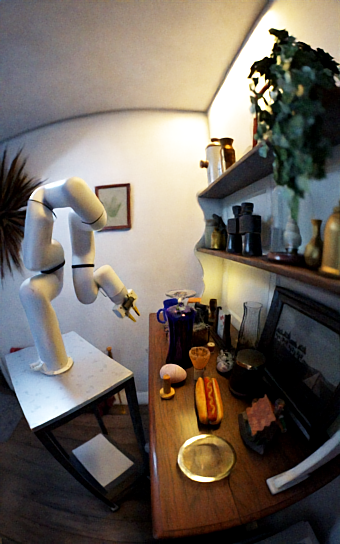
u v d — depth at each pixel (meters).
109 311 1.289
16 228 1.042
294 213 0.237
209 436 0.306
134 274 1.243
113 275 0.661
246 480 0.204
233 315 0.878
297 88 0.111
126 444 1.067
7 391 1.361
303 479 0.159
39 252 0.427
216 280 1.016
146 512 0.538
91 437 1.091
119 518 0.476
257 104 0.215
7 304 1.207
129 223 1.145
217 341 0.730
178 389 0.492
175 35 0.317
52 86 0.534
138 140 1.026
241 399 0.429
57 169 1.019
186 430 0.350
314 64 0.091
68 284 1.219
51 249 0.467
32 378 0.458
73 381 0.478
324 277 0.207
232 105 0.637
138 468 0.733
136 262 1.225
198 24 0.238
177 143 1.052
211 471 0.225
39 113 0.740
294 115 0.151
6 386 1.426
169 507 0.168
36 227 0.405
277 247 0.510
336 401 0.223
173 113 0.985
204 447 0.300
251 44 0.278
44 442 0.304
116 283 0.669
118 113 0.953
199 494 0.191
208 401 0.393
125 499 0.620
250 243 0.503
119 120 0.971
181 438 0.328
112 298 0.685
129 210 1.123
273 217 0.510
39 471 0.671
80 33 0.226
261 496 0.160
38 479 0.604
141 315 1.314
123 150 1.037
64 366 0.526
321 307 0.321
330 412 0.224
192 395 0.465
